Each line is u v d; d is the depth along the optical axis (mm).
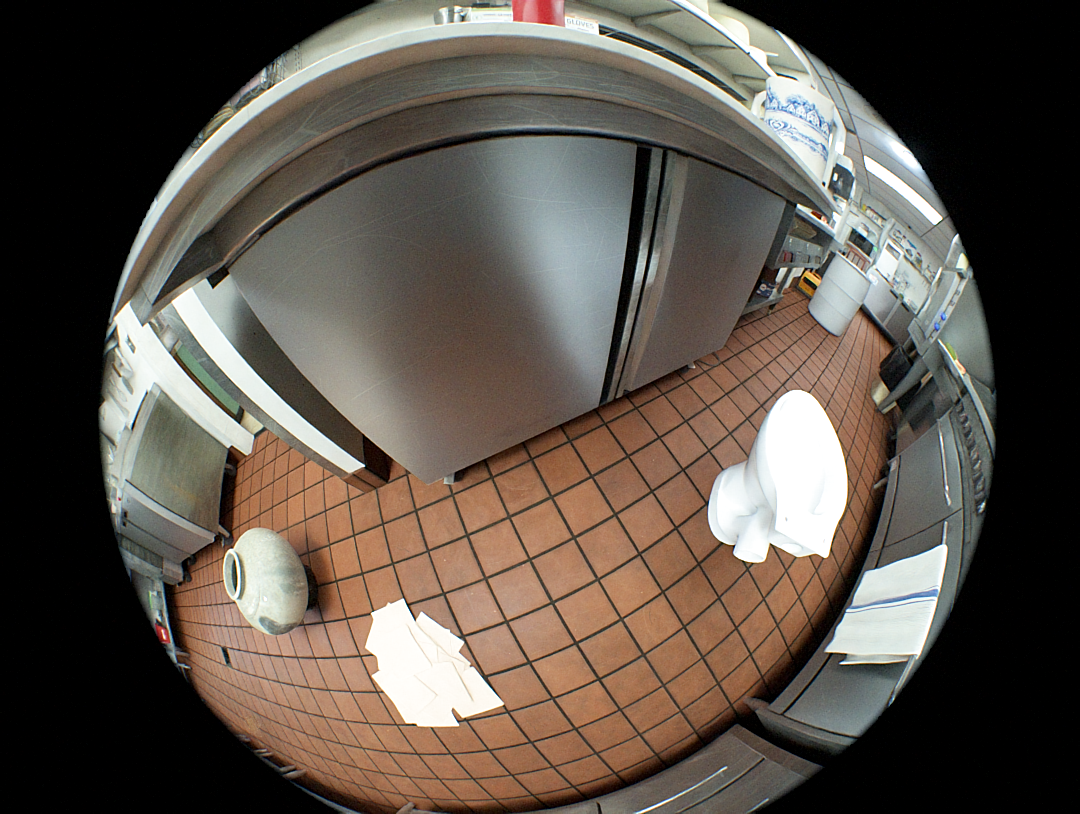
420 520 773
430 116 105
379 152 113
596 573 673
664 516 752
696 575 632
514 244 288
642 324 547
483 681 473
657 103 80
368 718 299
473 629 580
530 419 639
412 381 380
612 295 438
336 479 849
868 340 1418
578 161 217
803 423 556
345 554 682
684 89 61
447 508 798
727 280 551
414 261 244
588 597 633
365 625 543
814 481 481
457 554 713
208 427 592
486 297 334
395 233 206
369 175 138
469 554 714
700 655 474
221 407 839
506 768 251
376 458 820
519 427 643
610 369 690
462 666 495
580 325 465
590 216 293
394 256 226
